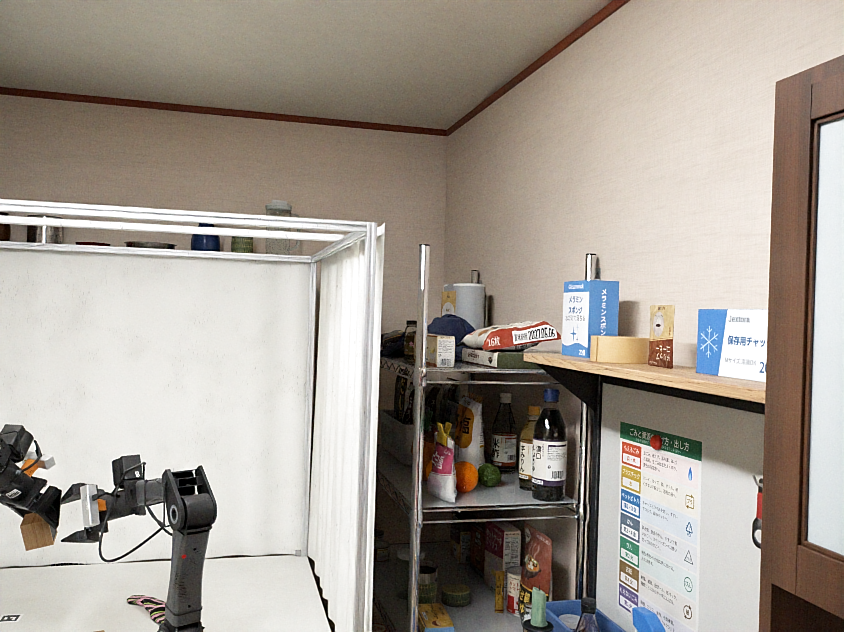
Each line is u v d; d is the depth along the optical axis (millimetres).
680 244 1548
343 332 2050
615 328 1645
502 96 2568
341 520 1951
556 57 2158
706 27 1488
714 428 1388
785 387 783
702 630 1405
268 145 2998
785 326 786
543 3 1867
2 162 2765
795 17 1257
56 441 2483
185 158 2921
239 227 2973
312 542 2610
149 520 2551
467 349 2034
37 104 2792
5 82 2698
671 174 1587
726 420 1357
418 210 3151
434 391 2492
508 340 1852
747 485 1299
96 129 2842
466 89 2597
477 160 2800
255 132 2985
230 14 2001
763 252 1312
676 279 1558
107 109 2851
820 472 746
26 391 2453
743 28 1382
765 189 1312
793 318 775
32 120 2788
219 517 2602
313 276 2641
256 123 2986
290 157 3020
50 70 2540
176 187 2914
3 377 2438
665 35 1626
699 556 1420
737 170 1385
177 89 2711
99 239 2847
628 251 1744
